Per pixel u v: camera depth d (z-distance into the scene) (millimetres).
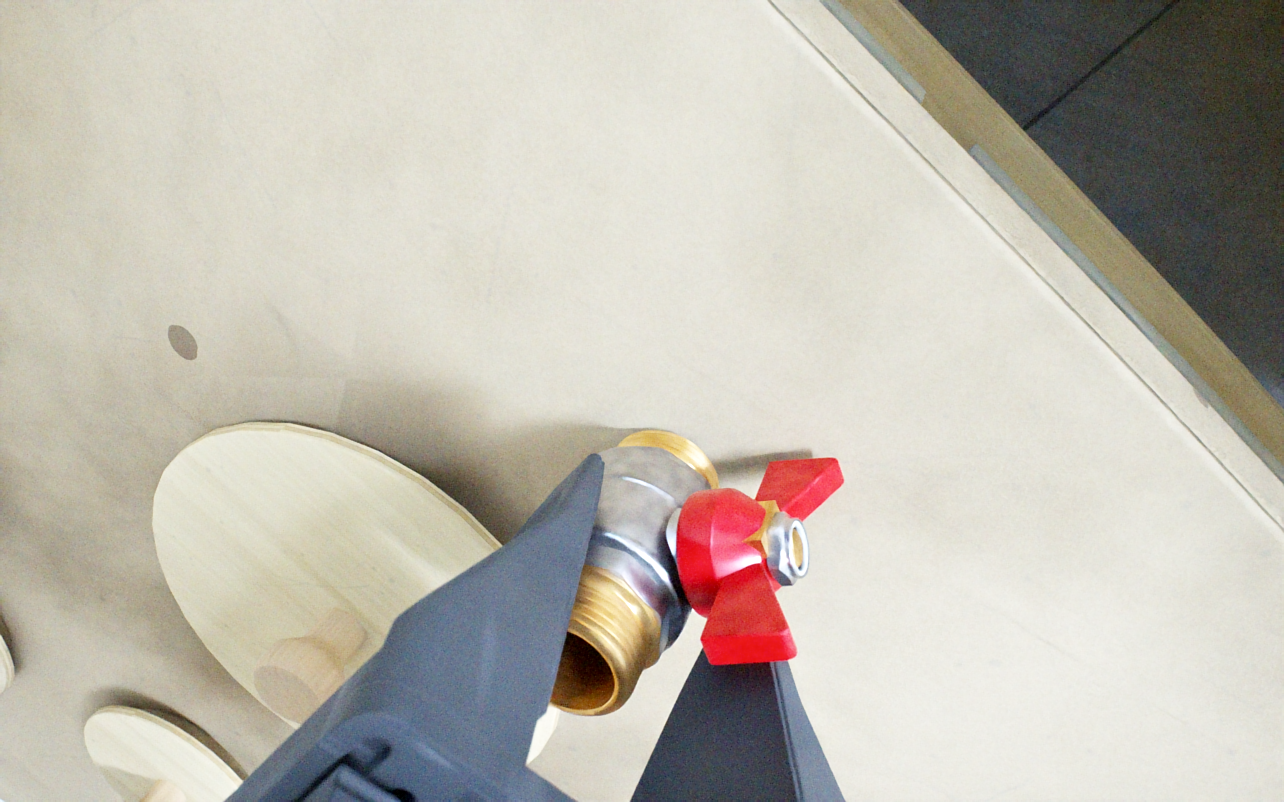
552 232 193
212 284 233
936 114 655
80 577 330
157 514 269
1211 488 173
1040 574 195
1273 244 839
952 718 223
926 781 237
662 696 255
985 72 850
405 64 185
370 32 184
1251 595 181
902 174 163
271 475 242
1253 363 897
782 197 172
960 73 637
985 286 168
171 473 257
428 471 241
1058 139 858
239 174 213
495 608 120
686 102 170
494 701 108
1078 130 848
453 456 235
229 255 226
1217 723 199
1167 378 177
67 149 227
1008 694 214
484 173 191
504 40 175
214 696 340
